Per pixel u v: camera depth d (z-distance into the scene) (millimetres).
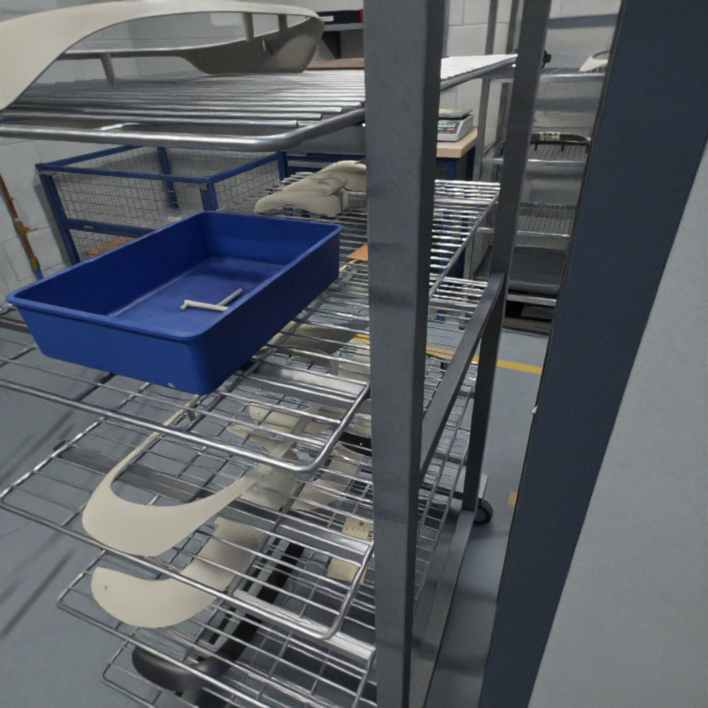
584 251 358
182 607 756
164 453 1916
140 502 1714
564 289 377
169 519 571
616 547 486
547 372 417
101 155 3043
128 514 586
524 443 1893
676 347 369
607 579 511
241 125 281
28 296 499
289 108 326
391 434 455
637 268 350
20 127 311
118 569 1498
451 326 2682
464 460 1349
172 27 3070
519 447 1875
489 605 1362
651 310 363
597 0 2239
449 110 2476
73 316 446
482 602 1370
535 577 548
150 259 634
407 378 415
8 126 315
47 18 335
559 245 2813
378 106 315
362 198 1086
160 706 1040
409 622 639
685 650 518
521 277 2575
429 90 309
